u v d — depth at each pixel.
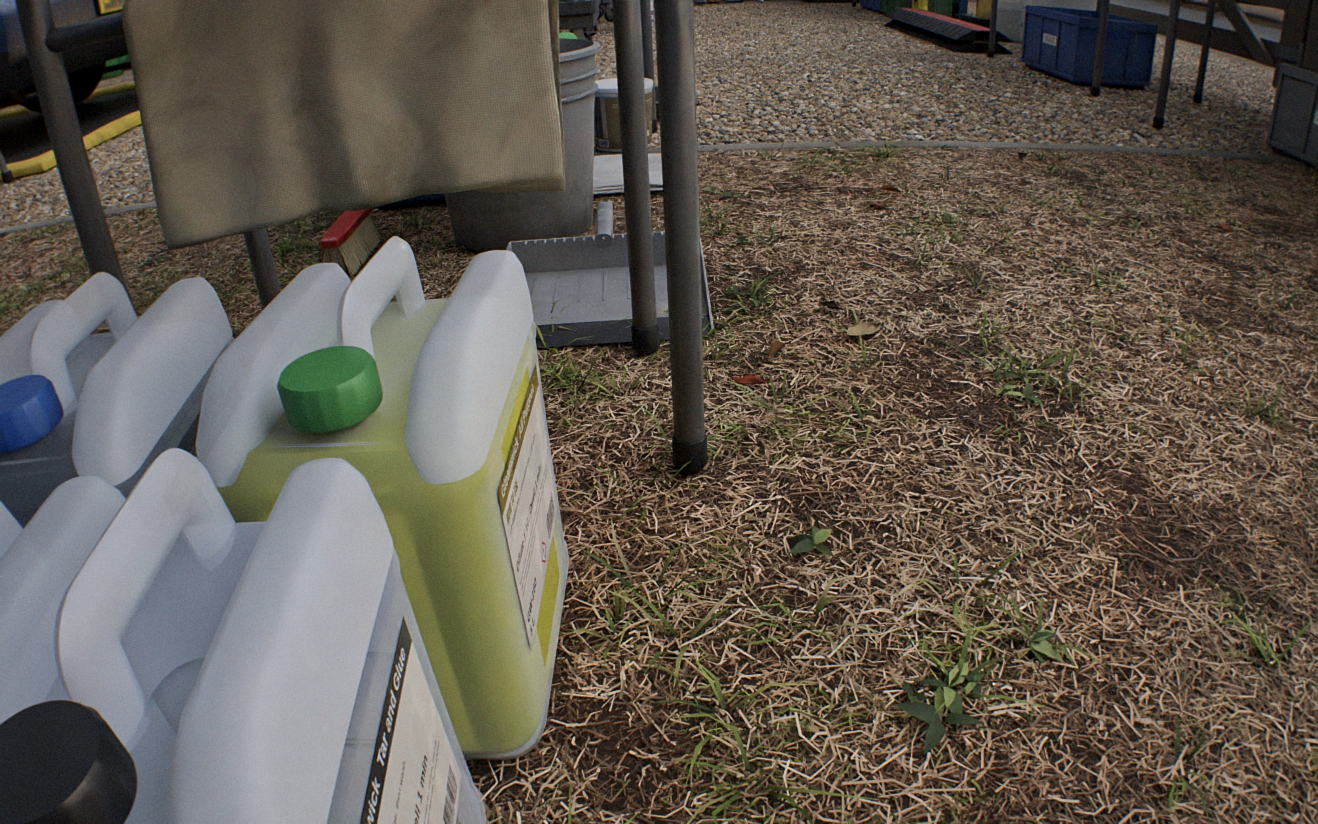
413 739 0.301
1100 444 0.698
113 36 0.473
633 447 0.727
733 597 0.564
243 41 0.474
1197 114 2.090
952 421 0.740
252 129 0.507
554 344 0.892
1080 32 2.288
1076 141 1.696
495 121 0.516
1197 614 0.513
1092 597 0.539
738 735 0.449
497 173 0.533
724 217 1.251
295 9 0.467
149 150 0.499
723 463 0.700
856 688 0.491
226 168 0.520
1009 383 0.795
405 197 0.543
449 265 1.128
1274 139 1.706
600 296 0.990
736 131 1.756
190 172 0.516
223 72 0.486
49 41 0.464
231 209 0.534
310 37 0.479
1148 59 2.332
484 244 1.142
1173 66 3.019
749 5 4.992
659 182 1.363
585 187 1.160
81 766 0.171
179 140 0.504
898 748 0.448
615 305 0.965
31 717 0.183
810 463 0.696
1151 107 2.129
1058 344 0.867
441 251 1.181
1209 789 0.400
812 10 4.638
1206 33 2.109
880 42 3.191
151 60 0.474
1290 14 2.037
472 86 0.502
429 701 0.332
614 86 1.559
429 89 0.502
